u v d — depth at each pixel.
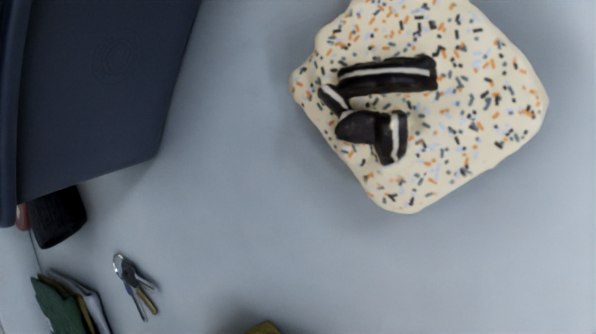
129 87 0.215
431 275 0.180
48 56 0.156
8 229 0.470
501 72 0.114
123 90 0.213
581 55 0.127
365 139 0.139
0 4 0.113
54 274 0.440
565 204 0.140
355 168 0.150
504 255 0.159
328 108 0.150
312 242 0.215
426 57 0.125
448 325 0.179
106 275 0.363
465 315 0.173
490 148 0.119
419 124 0.133
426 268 0.181
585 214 0.136
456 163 0.127
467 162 0.124
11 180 0.159
